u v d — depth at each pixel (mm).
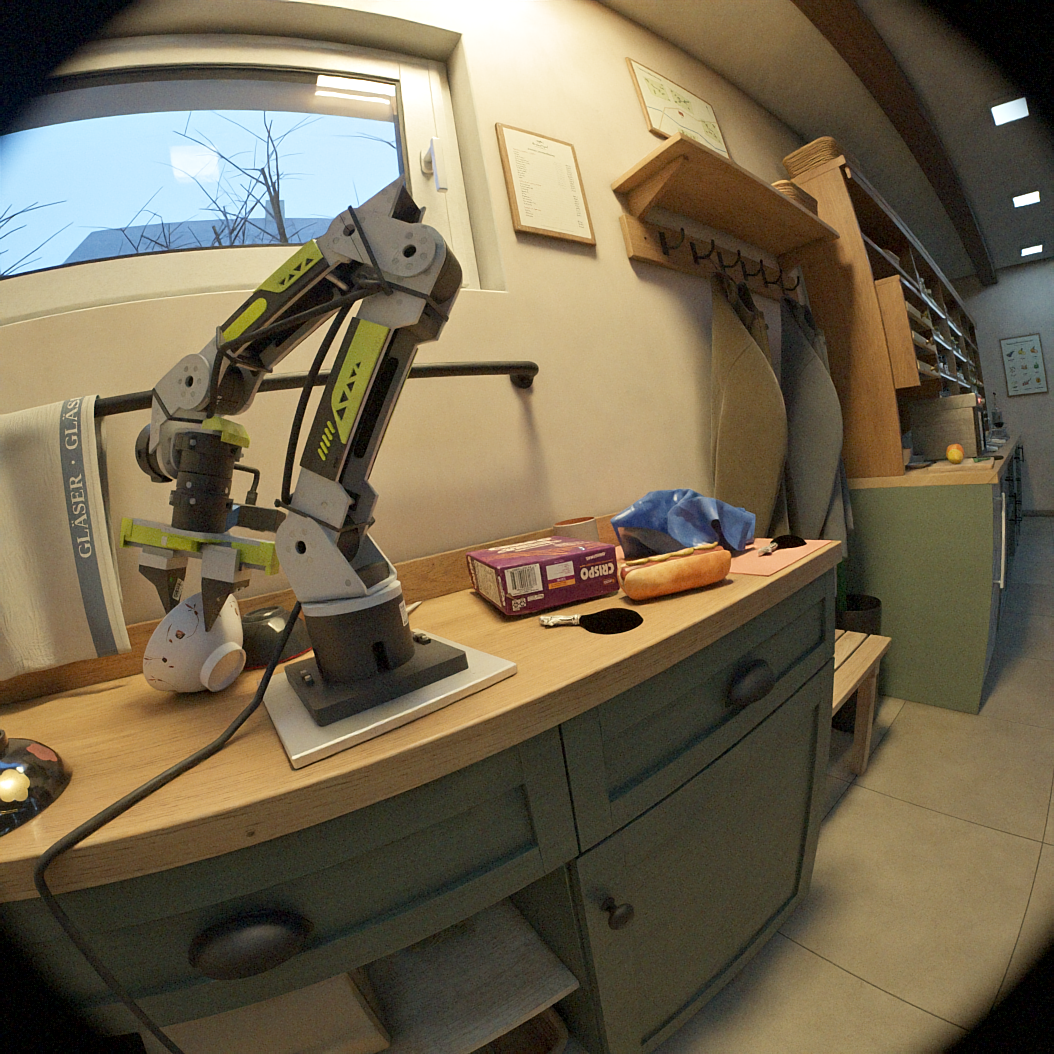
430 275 324
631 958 443
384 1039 344
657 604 524
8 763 197
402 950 521
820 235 1225
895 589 1445
